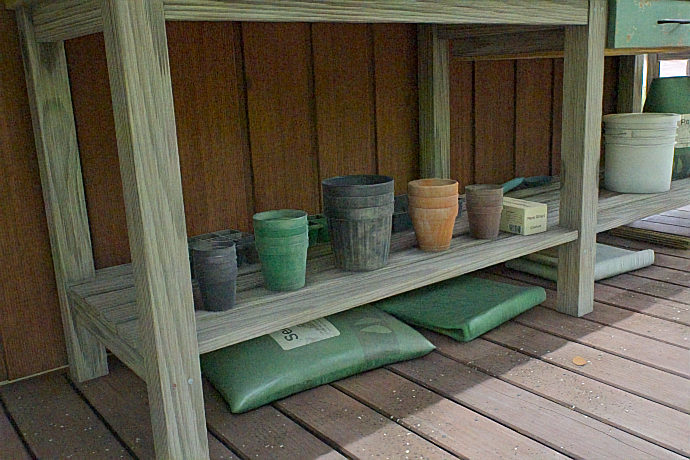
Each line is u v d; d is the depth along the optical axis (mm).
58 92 1399
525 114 2483
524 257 2171
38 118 1389
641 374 1445
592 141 1690
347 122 1986
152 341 1062
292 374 1400
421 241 1583
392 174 2126
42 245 1515
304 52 1856
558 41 1759
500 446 1195
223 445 1241
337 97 1949
